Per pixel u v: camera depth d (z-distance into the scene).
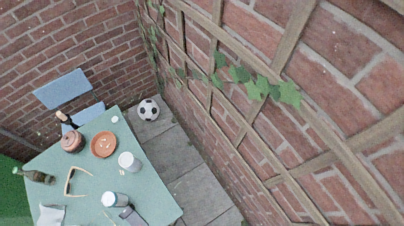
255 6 0.276
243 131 0.547
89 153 0.791
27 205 0.957
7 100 0.881
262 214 0.830
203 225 1.238
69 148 0.719
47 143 1.396
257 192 0.740
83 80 1.064
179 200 1.337
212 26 0.389
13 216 0.797
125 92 1.575
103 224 0.630
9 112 0.941
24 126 1.104
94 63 1.155
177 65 0.848
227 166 0.965
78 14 0.833
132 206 0.649
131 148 0.811
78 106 1.347
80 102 1.328
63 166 0.750
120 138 0.836
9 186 0.881
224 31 0.372
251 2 0.282
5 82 0.799
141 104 1.551
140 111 1.542
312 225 0.418
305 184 0.396
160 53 1.021
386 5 0.117
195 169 1.467
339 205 0.310
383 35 0.135
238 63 0.422
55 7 0.722
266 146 0.459
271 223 0.769
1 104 0.864
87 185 0.711
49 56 0.896
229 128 0.674
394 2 0.100
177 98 1.210
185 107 1.141
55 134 1.388
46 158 0.766
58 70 1.007
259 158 0.568
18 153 1.229
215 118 0.751
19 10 0.611
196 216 1.273
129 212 0.632
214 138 0.911
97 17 0.918
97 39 1.032
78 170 0.745
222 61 0.410
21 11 0.621
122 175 0.743
